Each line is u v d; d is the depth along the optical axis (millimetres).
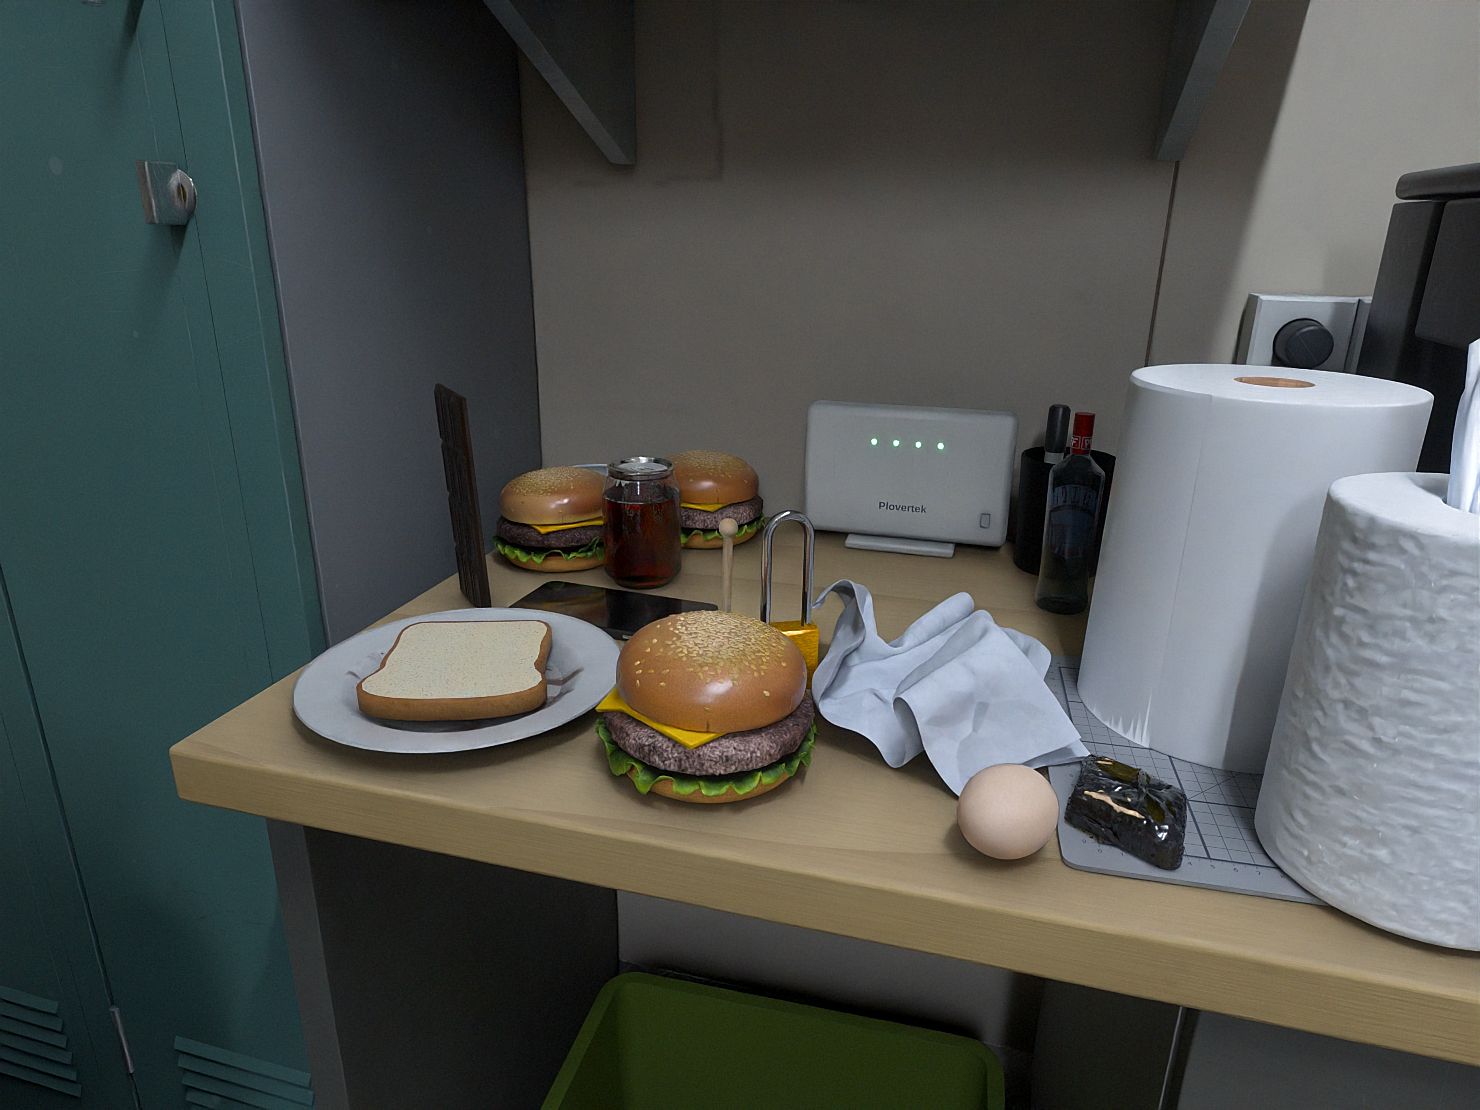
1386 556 373
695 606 722
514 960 935
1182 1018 455
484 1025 887
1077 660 653
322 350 687
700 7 853
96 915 886
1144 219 809
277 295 644
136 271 645
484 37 846
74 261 657
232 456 672
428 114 779
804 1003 1179
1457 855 377
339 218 690
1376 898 398
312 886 628
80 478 719
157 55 590
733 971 1196
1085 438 703
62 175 637
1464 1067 402
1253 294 783
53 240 656
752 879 452
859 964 1139
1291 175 770
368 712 546
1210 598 499
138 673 768
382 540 777
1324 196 768
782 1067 1018
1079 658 656
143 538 720
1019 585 798
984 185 835
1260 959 394
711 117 880
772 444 964
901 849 457
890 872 440
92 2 544
